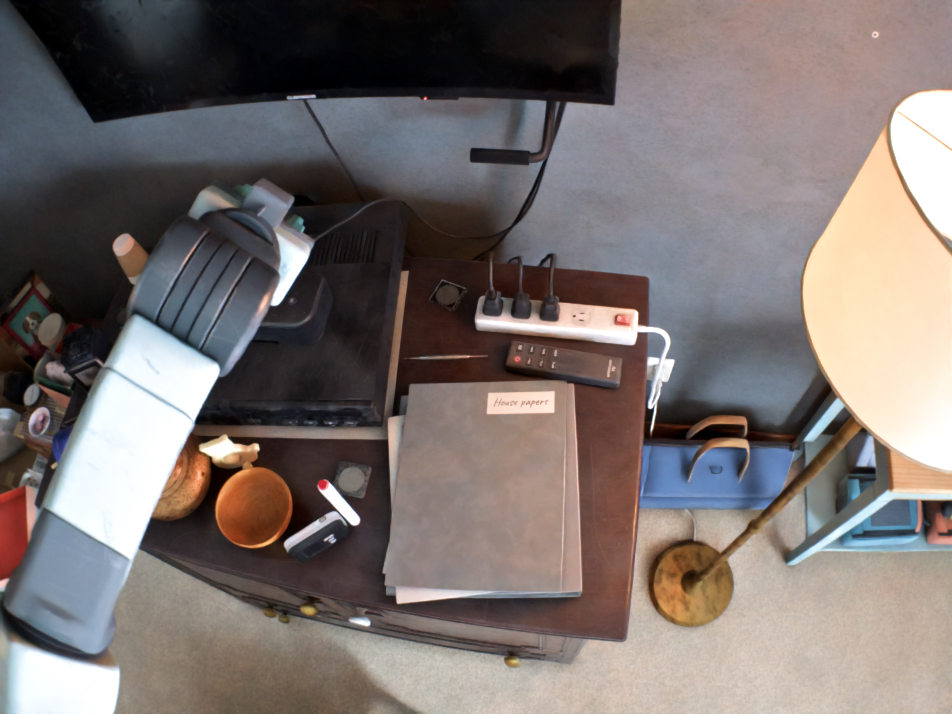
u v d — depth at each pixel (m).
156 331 0.312
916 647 1.555
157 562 1.877
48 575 0.264
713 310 1.423
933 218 0.655
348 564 0.859
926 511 1.610
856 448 1.675
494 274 1.097
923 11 0.691
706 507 1.857
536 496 0.848
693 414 1.869
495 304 0.991
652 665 1.651
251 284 0.331
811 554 1.634
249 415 0.933
